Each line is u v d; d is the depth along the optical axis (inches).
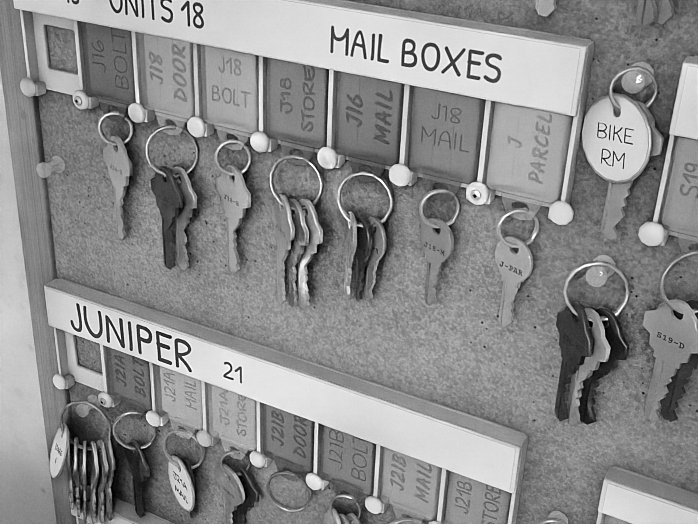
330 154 15.68
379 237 15.90
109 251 19.70
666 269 13.64
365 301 17.04
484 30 13.59
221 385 18.95
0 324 23.02
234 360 18.51
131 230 19.16
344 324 17.47
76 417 22.41
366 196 16.17
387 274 16.59
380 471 18.10
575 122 13.60
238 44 15.65
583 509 16.53
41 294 20.95
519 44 13.40
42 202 19.88
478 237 15.45
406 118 14.86
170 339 19.14
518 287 15.11
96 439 22.37
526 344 15.79
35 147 19.34
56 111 18.88
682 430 15.04
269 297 18.09
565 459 16.30
